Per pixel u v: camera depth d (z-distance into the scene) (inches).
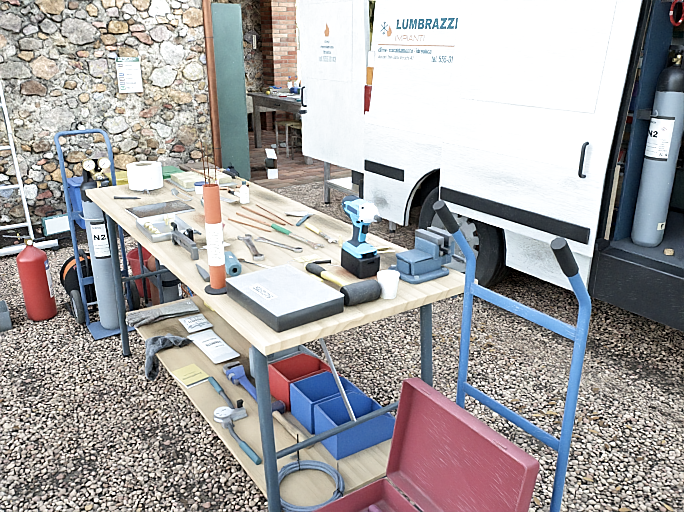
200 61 217.37
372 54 157.05
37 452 91.84
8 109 187.83
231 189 107.23
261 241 81.64
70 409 102.54
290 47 388.61
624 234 118.24
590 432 96.63
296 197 234.96
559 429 97.09
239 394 90.50
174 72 212.75
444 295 66.53
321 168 285.47
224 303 63.10
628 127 163.68
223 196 104.68
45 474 87.86
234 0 375.58
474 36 123.17
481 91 123.05
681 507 81.29
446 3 134.37
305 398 80.88
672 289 101.68
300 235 84.40
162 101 214.05
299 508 67.55
